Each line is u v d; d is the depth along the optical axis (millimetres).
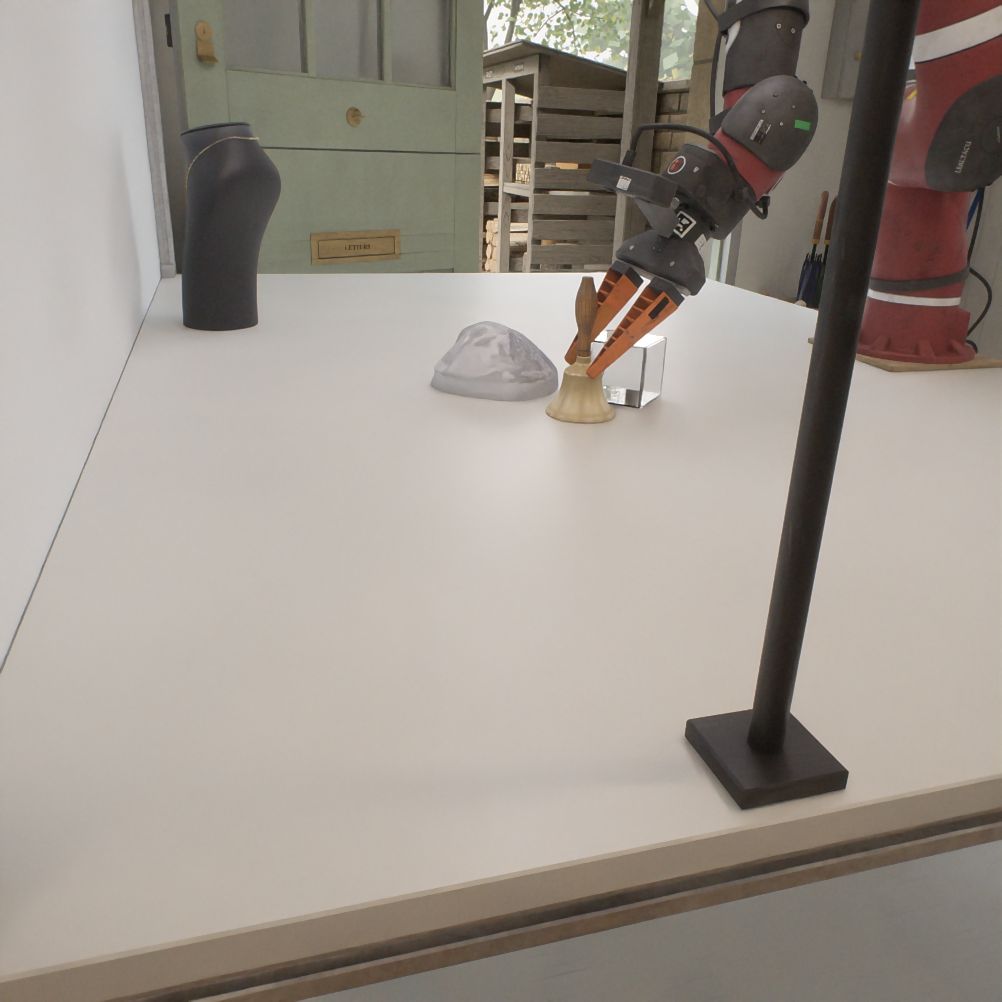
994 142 1089
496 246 6412
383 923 369
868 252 354
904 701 514
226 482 800
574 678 524
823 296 367
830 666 546
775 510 784
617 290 1029
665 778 443
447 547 688
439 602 605
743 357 1375
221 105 2093
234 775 434
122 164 1349
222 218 1327
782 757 443
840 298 361
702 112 3268
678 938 1056
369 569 648
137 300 1409
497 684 515
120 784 425
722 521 756
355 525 721
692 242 986
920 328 1353
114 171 1242
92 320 945
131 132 1527
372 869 381
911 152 1161
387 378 1173
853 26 2813
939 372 1326
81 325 874
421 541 696
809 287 2955
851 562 689
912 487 853
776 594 417
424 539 700
